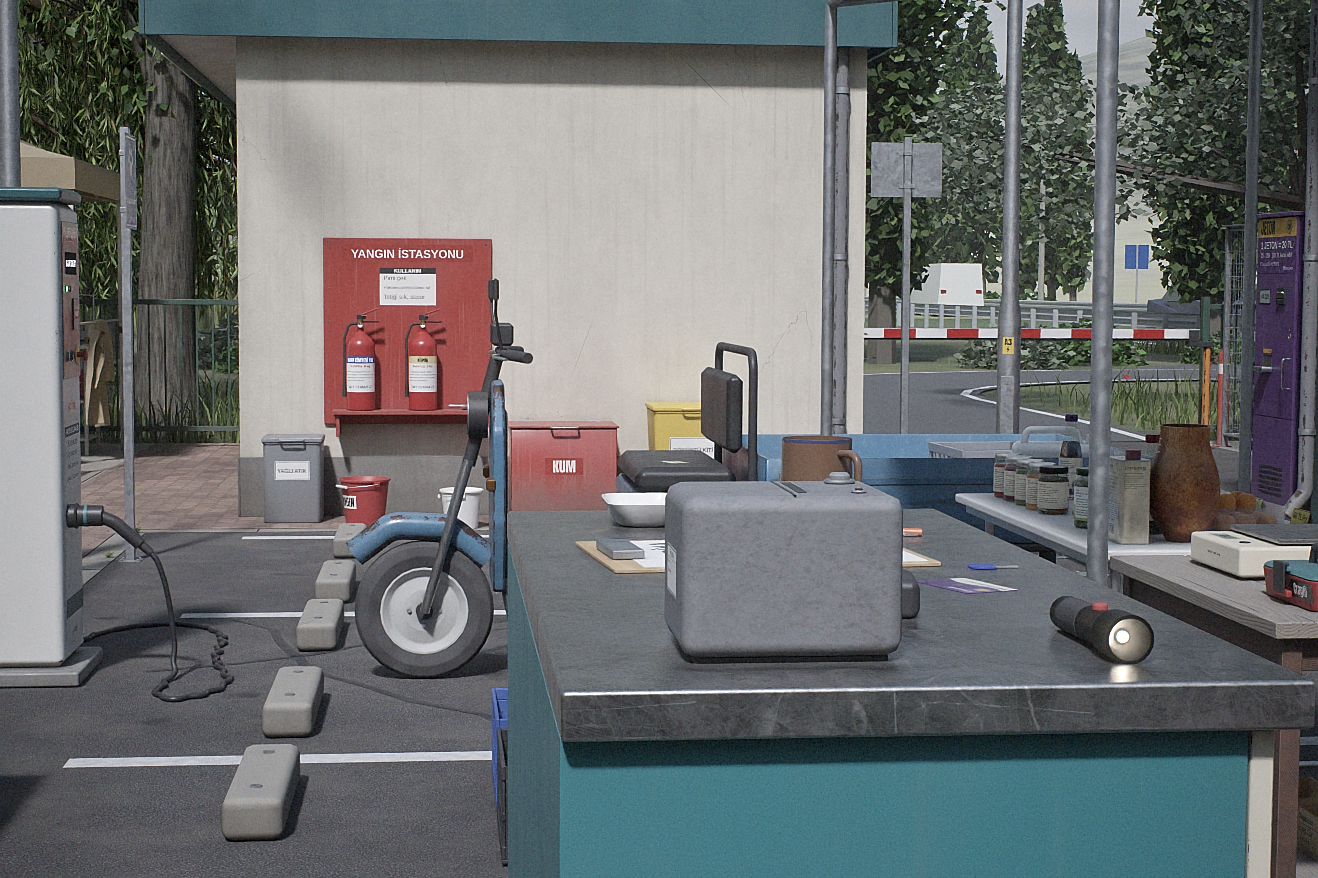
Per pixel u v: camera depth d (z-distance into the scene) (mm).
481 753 5694
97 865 4582
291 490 11163
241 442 11464
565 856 1438
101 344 14743
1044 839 1473
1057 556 9914
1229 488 13418
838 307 11654
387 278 11457
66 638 6663
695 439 11253
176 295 17733
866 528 1509
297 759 5263
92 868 4558
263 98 11337
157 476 13847
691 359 11688
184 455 15556
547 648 1593
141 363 17799
